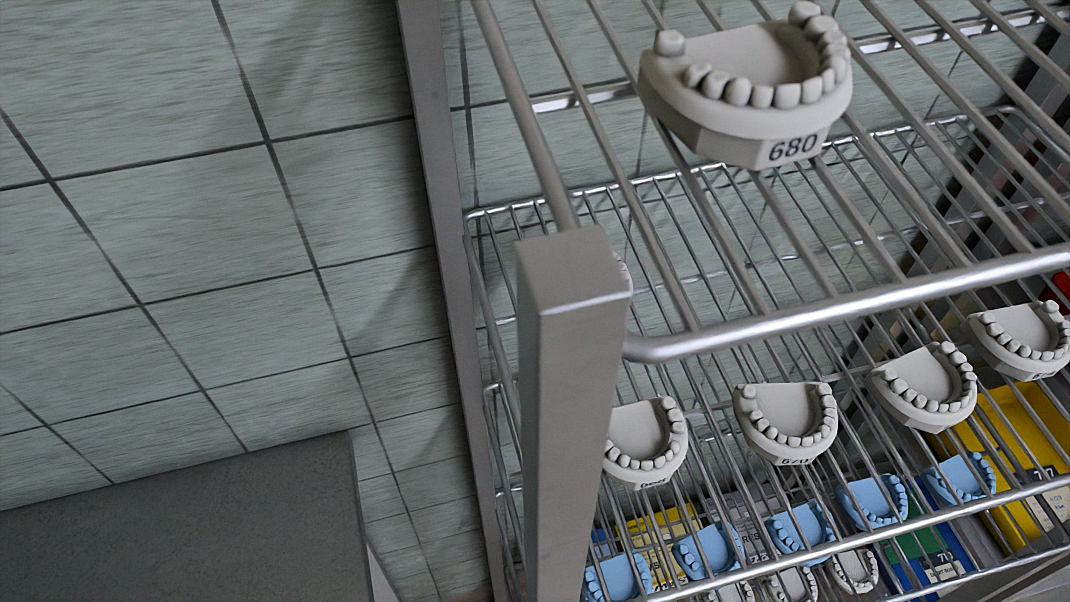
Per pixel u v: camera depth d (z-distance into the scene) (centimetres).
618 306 18.3
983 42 66.9
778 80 25.1
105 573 80.4
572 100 27.7
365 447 95.3
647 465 47.6
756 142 23.7
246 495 85.6
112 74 47.8
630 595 72.7
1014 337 54.7
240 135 53.9
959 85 70.7
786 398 51.7
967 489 79.0
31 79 46.7
